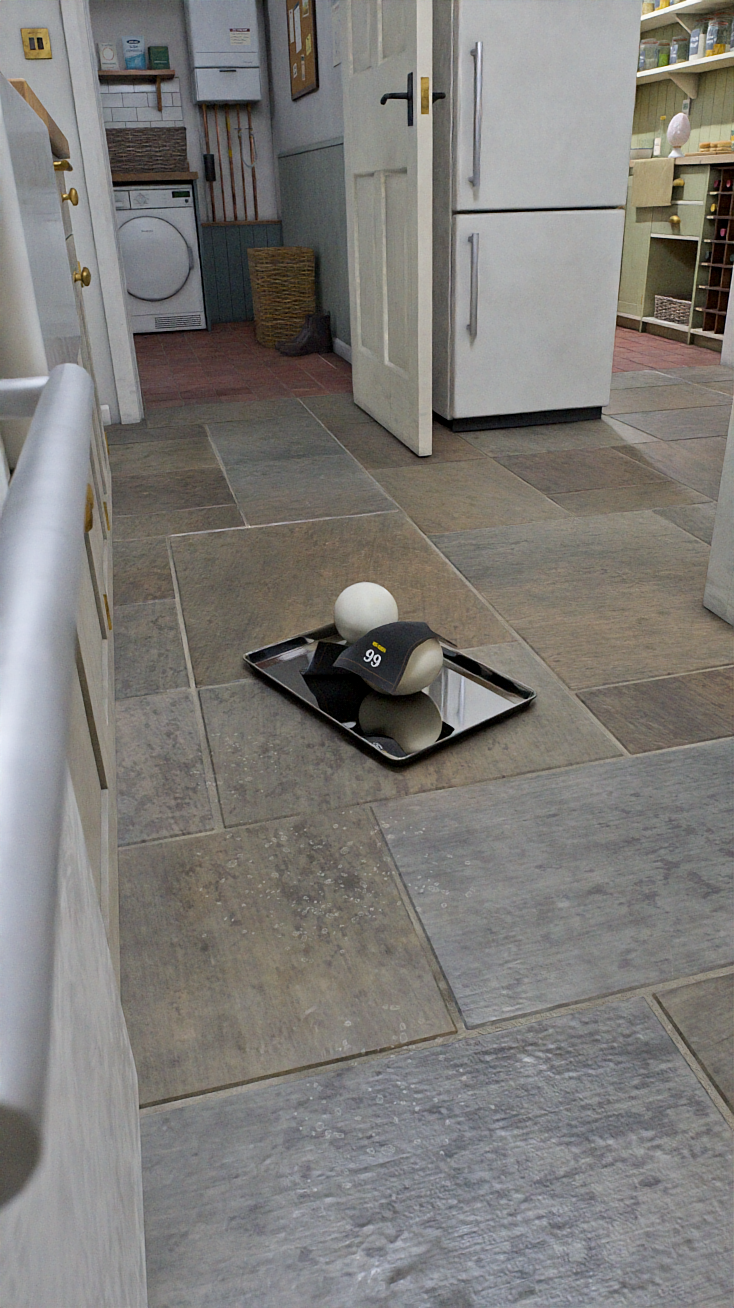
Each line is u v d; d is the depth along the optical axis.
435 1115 0.859
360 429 3.303
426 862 1.184
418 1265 0.738
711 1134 0.833
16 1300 0.290
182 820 1.277
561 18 2.681
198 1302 0.716
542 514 2.409
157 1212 0.782
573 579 2.010
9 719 0.137
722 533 1.766
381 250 3.007
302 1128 0.851
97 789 0.984
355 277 3.386
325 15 4.155
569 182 2.897
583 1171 0.805
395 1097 0.878
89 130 3.038
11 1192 0.088
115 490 2.707
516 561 2.114
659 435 3.121
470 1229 0.763
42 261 0.703
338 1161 0.821
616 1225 0.762
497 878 1.153
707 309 4.615
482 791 1.319
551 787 1.323
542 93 2.759
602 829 1.234
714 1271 0.726
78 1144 0.444
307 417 3.500
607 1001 0.978
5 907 0.103
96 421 1.991
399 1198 0.788
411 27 2.429
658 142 5.312
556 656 1.687
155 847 1.225
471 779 1.346
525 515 2.405
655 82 5.423
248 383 4.153
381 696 1.571
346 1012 0.971
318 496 2.599
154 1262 0.744
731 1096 0.867
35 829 0.119
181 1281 0.731
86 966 0.564
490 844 1.213
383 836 1.236
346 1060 0.921
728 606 1.780
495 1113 0.859
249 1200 0.790
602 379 3.225
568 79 2.760
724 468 1.730
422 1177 0.805
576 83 2.771
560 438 3.116
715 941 1.047
